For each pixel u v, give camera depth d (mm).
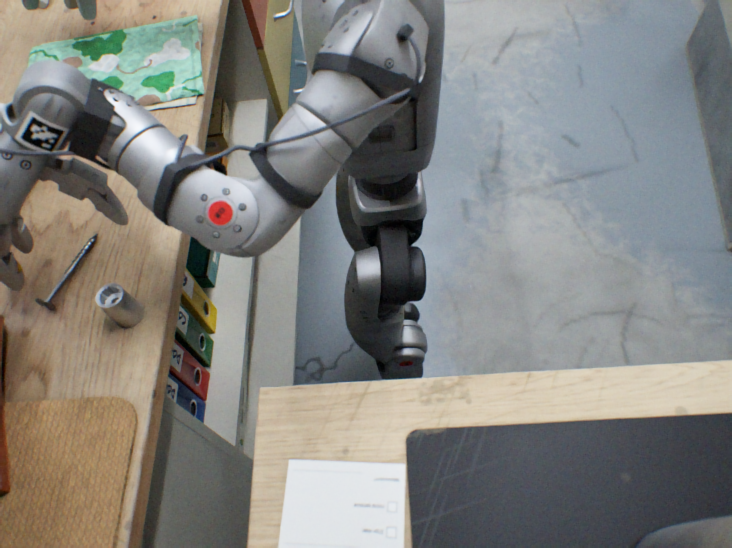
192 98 751
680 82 1929
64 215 666
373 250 837
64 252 638
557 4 2196
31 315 598
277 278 1510
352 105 452
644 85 1935
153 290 602
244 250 472
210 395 955
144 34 819
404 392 523
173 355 826
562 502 462
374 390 526
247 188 464
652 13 2125
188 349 909
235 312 1034
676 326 1476
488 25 2163
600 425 491
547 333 1494
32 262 634
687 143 1789
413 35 473
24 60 825
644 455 476
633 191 1710
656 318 1492
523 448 486
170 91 750
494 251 1638
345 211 1025
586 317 1509
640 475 468
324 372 1486
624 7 2156
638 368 518
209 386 963
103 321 587
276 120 1384
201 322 970
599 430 489
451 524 460
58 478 503
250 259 1092
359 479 484
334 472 488
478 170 1798
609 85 1948
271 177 460
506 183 1763
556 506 461
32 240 589
